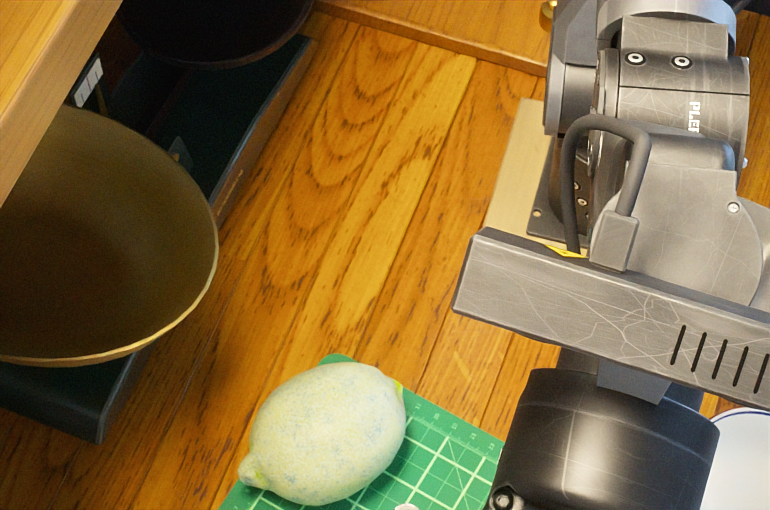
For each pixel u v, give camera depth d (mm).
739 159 623
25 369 972
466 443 981
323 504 931
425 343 1022
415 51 1152
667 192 556
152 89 1072
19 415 990
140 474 969
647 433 574
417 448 979
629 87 624
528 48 1146
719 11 647
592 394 579
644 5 643
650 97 623
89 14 654
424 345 1021
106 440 981
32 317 904
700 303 506
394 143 1107
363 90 1131
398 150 1104
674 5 640
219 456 977
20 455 975
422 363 1014
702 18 642
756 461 968
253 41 1020
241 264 1051
